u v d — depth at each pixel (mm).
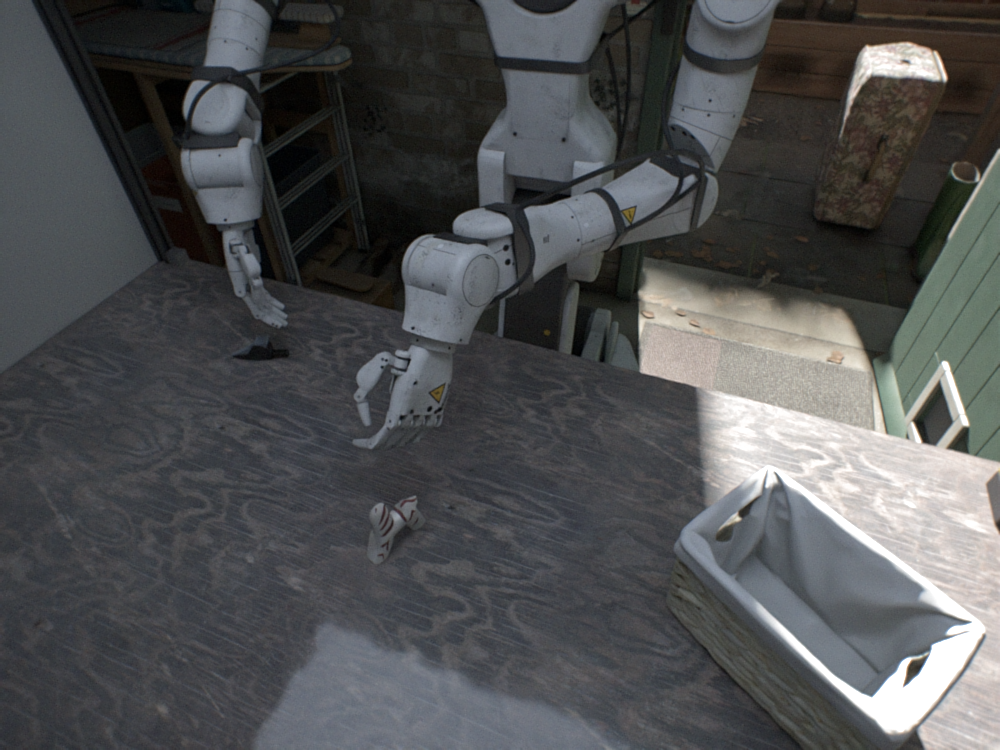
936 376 1620
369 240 2637
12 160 958
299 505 823
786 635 546
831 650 657
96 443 907
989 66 3366
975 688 647
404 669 668
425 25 1933
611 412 935
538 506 817
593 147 892
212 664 675
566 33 777
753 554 720
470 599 725
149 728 630
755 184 2966
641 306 2291
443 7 1872
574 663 670
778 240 2606
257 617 713
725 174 3045
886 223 2692
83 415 948
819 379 1993
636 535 783
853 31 3479
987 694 643
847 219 2597
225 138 870
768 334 2166
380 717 634
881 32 3437
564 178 939
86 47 1804
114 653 686
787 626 679
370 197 2479
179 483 852
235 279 934
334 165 2202
